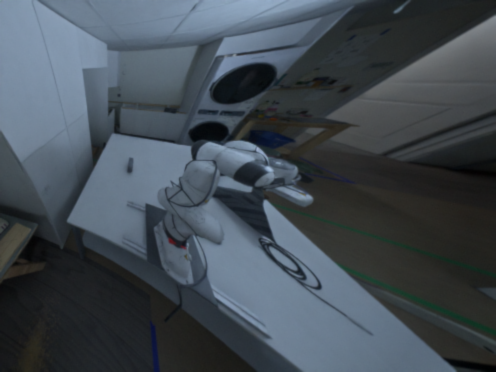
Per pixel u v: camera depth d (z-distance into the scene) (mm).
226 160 476
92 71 1975
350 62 2278
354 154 2856
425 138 2747
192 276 670
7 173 755
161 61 2698
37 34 656
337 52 2245
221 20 1100
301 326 664
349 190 2166
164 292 1016
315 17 1756
